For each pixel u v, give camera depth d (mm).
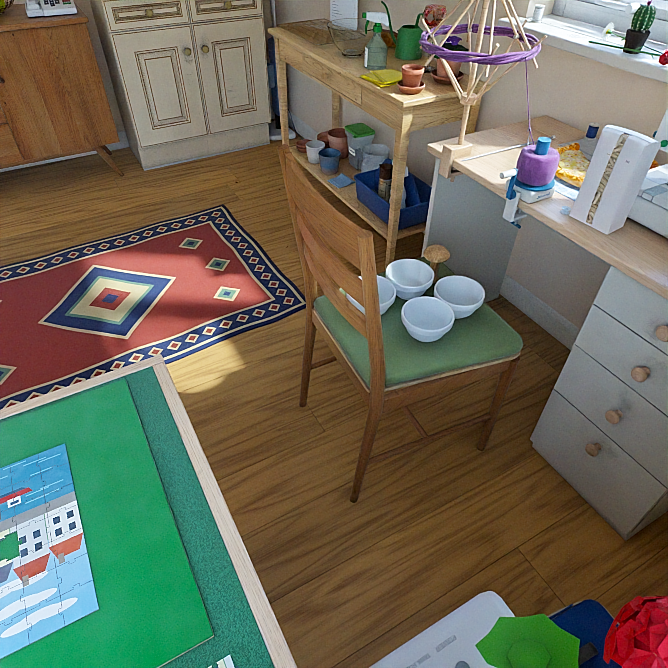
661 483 1172
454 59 1150
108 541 663
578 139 1506
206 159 3075
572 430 1366
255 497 1463
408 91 1709
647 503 1224
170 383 868
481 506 1448
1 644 575
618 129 1033
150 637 583
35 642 578
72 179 2875
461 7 1832
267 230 2500
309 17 2773
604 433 1273
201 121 2892
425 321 1304
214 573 641
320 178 2474
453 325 1310
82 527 677
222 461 1549
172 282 2183
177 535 670
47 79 2413
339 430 1635
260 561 1331
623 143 1020
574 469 1410
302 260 1306
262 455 1565
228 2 2565
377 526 1403
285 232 2488
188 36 2600
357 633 1209
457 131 2061
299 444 1595
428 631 802
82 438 780
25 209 2631
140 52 2542
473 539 1378
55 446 769
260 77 2904
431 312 1300
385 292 1349
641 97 1390
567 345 1914
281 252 2363
